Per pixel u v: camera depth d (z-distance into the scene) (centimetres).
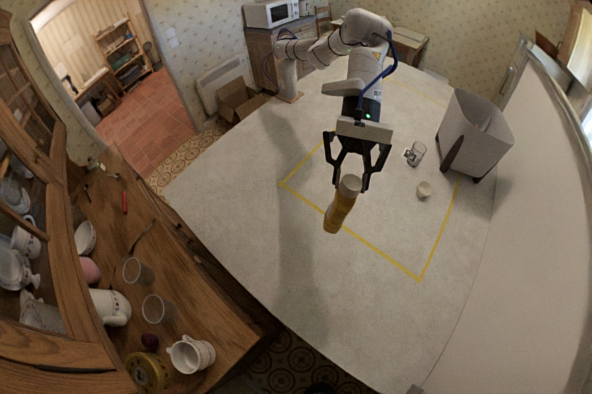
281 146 97.8
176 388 35.8
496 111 64.9
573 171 21.3
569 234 19.3
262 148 98.2
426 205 77.4
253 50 203.8
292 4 161.1
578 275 12.3
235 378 101.3
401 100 111.2
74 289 23.3
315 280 68.2
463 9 127.1
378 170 38.7
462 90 69.6
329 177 87.4
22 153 22.5
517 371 16.6
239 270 71.7
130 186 78.4
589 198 13.5
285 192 85.5
